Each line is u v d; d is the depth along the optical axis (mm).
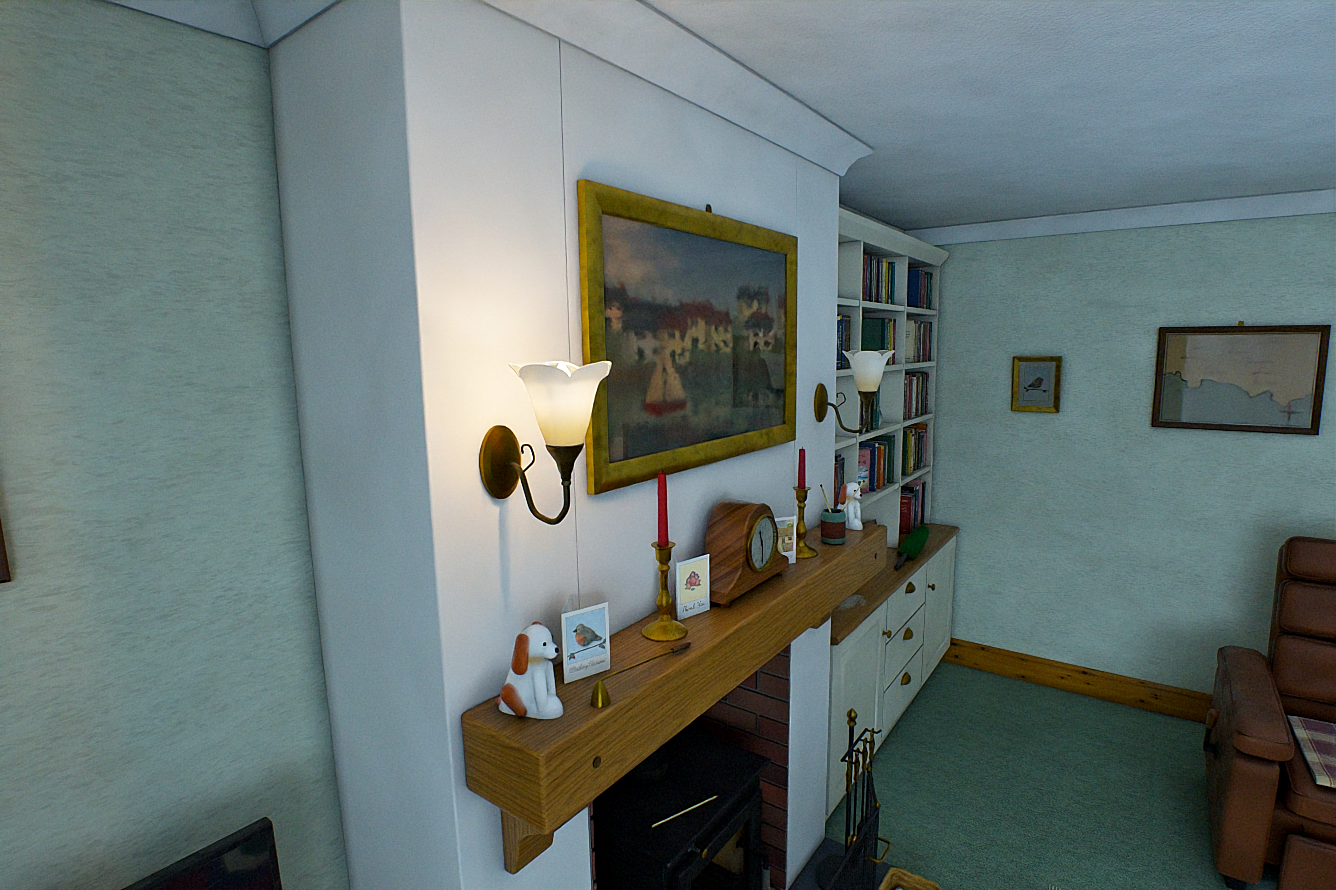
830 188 2016
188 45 1016
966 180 2475
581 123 1166
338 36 977
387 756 1164
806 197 1890
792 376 1856
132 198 977
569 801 988
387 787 1180
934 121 1807
